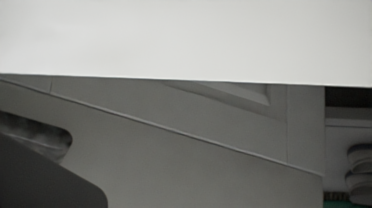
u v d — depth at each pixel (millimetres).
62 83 803
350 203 1661
